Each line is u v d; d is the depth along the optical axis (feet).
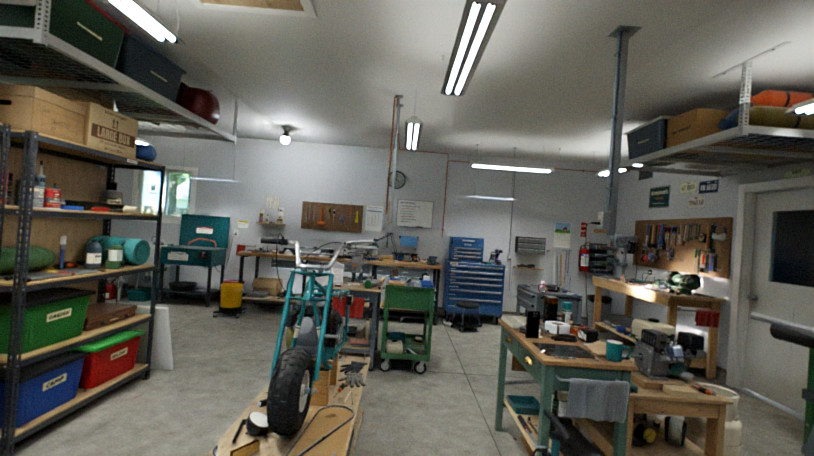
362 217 22.024
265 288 20.564
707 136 10.249
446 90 9.307
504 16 8.036
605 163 21.949
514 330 8.557
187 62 11.689
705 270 15.324
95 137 8.848
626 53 8.225
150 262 20.046
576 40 8.793
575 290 22.273
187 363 12.374
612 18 7.838
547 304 9.113
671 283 15.389
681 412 7.347
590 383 6.477
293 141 22.049
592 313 21.014
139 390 10.277
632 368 6.607
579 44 8.961
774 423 11.056
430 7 7.911
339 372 8.514
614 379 6.693
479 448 8.660
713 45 8.587
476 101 13.283
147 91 9.614
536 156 21.409
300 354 5.797
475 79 11.400
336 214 22.002
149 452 7.663
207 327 16.517
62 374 8.312
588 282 22.292
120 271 9.656
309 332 6.956
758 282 13.471
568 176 22.305
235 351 13.803
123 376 10.102
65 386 8.442
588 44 8.932
